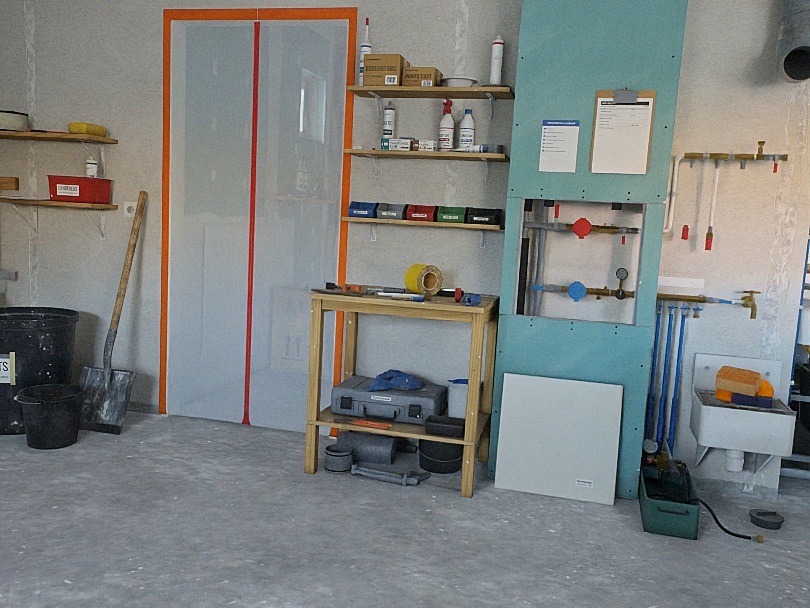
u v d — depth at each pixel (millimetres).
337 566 2374
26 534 2496
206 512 2738
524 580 2354
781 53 2916
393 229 3527
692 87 3129
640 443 3067
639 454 3072
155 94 3775
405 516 2798
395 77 3256
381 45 3450
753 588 2405
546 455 3105
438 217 3279
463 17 3341
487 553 2527
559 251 3338
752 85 3072
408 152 3267
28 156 4009
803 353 4007
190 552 2419
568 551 2582
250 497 2900
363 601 2170
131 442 3492
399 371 3402
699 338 3225
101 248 3952
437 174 3445
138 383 3981
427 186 3463
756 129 3084
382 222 3331
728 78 3091
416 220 3314
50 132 3804
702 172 3153
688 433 3278
